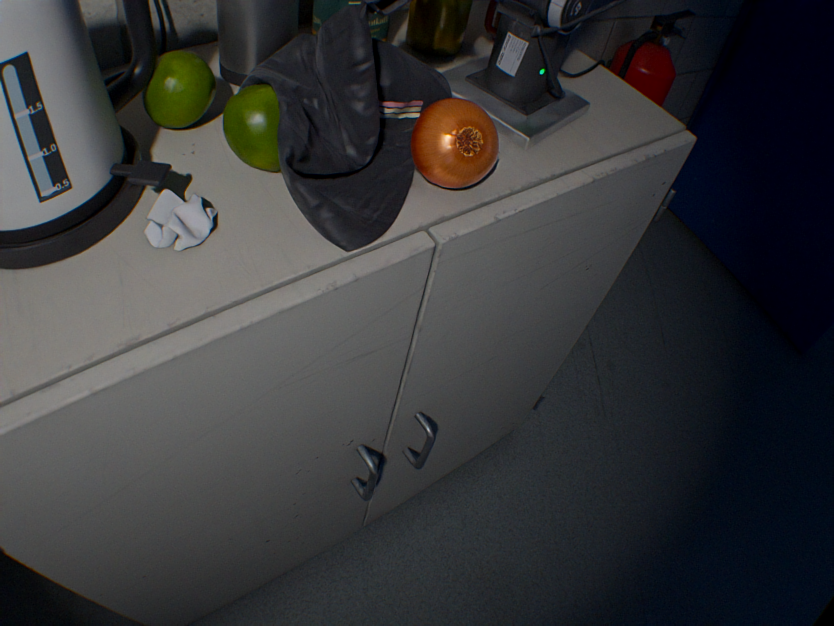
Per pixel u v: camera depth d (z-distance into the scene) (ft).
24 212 1.144
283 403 1.608
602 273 2.617
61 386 1.058
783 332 5.458
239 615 3.152
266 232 1.413
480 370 2.518
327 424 1.914
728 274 5.929
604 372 4.782
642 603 3.475
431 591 3.428
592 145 1.916
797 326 5.250
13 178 1.077
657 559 3.706
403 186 1.577
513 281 1.990
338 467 2.324
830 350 5.399
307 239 1.416
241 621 3.129
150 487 1.492
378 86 1.614
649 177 2.098
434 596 3.408
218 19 1.705
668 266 5.837
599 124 2.028
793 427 4.630
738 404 4.735
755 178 5.272
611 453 4.264
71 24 1.026
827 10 3.700
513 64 1.808
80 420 1.102
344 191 1.545
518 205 1.634
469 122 1.457
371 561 3.513
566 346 3.227
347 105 1.496
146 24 1.340
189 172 1.527
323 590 3.343
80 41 1.078
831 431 4.645
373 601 3.340
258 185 1.526
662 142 2.044
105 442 1.212
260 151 1.439
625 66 3.486
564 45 1.865
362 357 1.699
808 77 4.271
